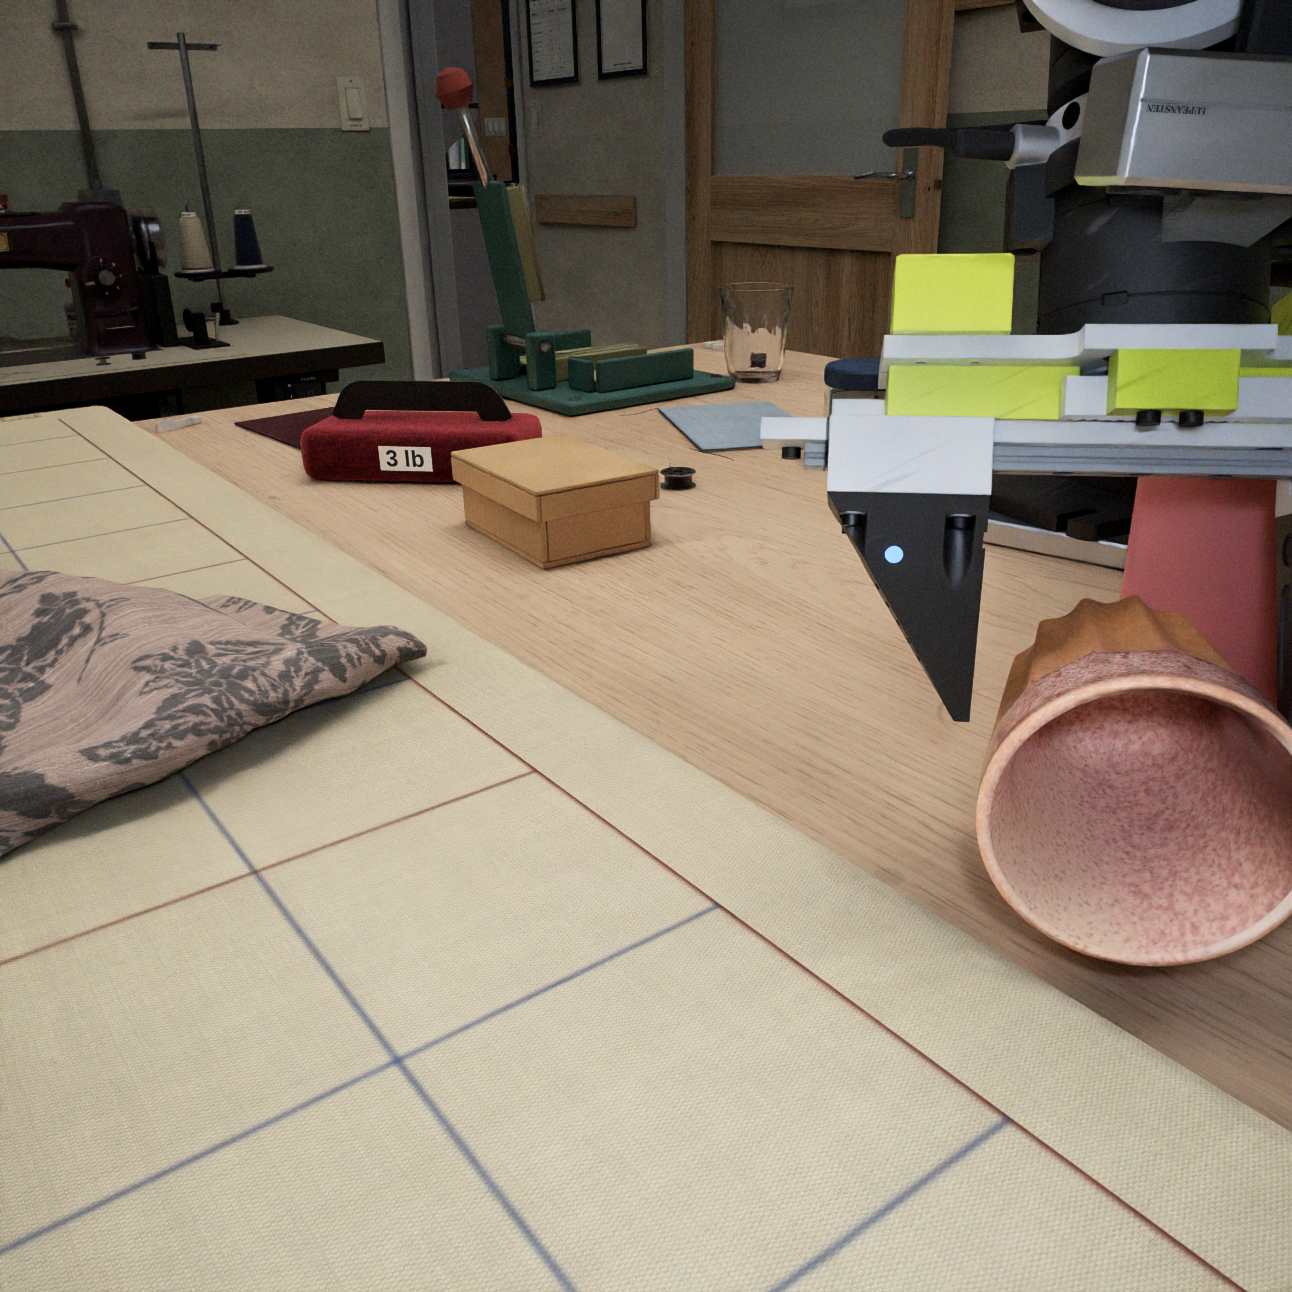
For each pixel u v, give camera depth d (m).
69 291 2.300
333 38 2.594
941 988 0.301
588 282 4.037
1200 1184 0.243
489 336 1.156
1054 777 0.355
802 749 0.464
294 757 0.425
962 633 0.314
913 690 0.512
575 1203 0.242
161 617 0.441
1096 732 0.370
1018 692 0.331
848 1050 0.281
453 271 5.115
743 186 3.088
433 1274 0.227
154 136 2.441
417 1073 0.277
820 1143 0.255
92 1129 0.263
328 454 0.852
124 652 0.421
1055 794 0.348
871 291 2.850
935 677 0.320
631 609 0.610
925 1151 0.252
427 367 2.956
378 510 0.792
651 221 3.674
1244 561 0.410
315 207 2.682
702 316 3.352
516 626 0.592
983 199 2.677
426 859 0.361
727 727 0.483
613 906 0.337
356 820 0.383
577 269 4.071
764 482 0.837
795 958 0.313
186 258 2.356
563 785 0.402
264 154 2.581
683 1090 0.270
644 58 3.489
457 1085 0.273
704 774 0.411
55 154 2.345
